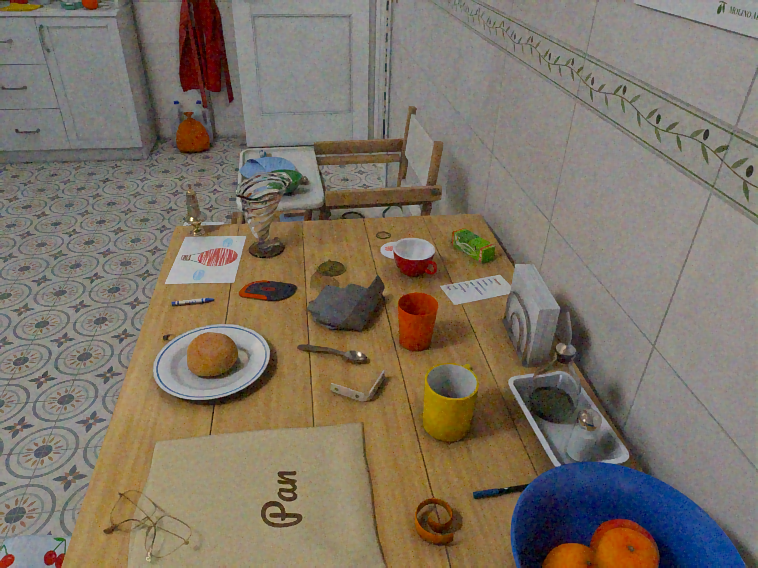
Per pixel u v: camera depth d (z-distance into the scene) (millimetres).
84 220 3061
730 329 693
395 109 2927
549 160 1167
